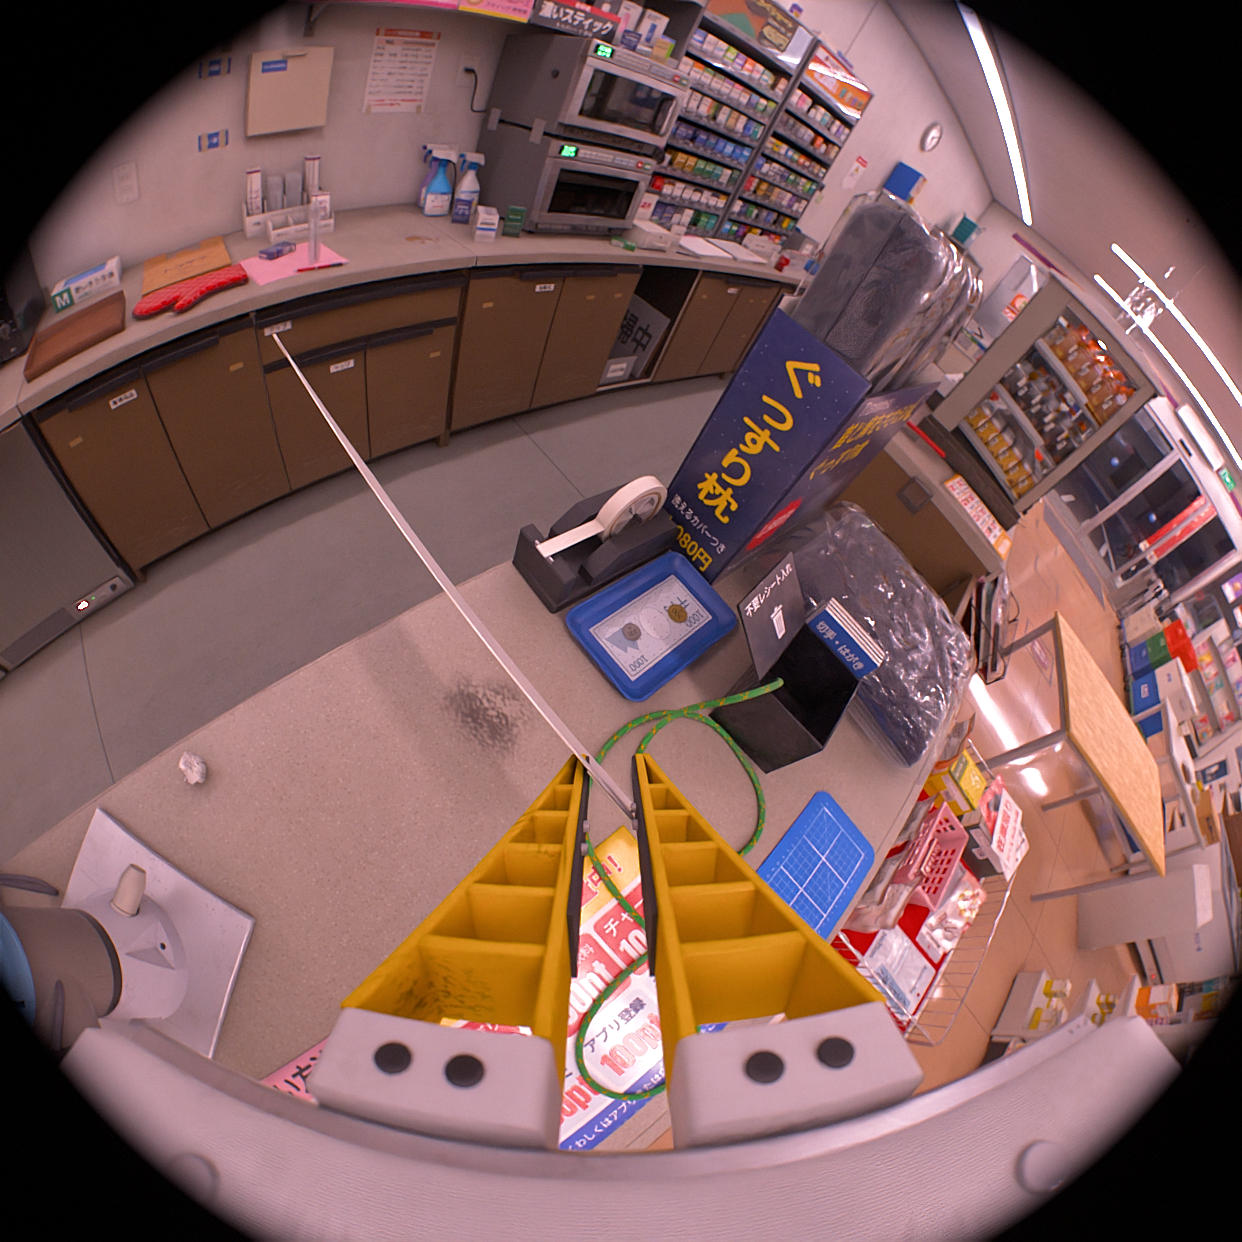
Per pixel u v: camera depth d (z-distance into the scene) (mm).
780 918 63
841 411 383
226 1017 235
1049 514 4523
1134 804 1034
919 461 1169
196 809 313
